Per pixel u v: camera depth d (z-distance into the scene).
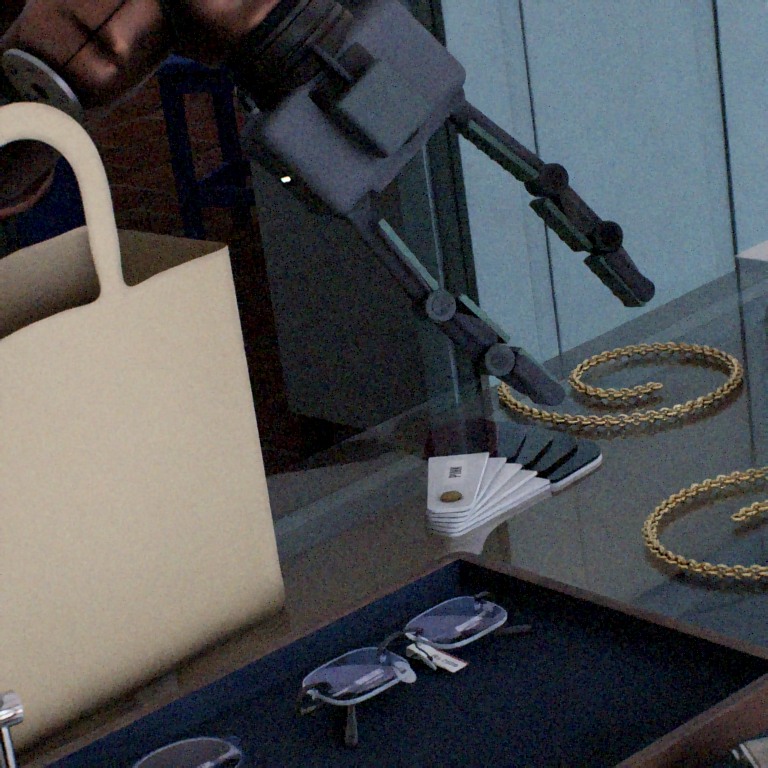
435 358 3.421
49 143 1.012
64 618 1.056
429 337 3.415
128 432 1.069
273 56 1.078
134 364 1.066
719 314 1.532
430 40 1.096
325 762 0.991
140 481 1.078
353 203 1.091
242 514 1.130
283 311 3.808
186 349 1.088
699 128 3.372
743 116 3.390
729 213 3.437
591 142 3.312
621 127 3.324
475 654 1.069
